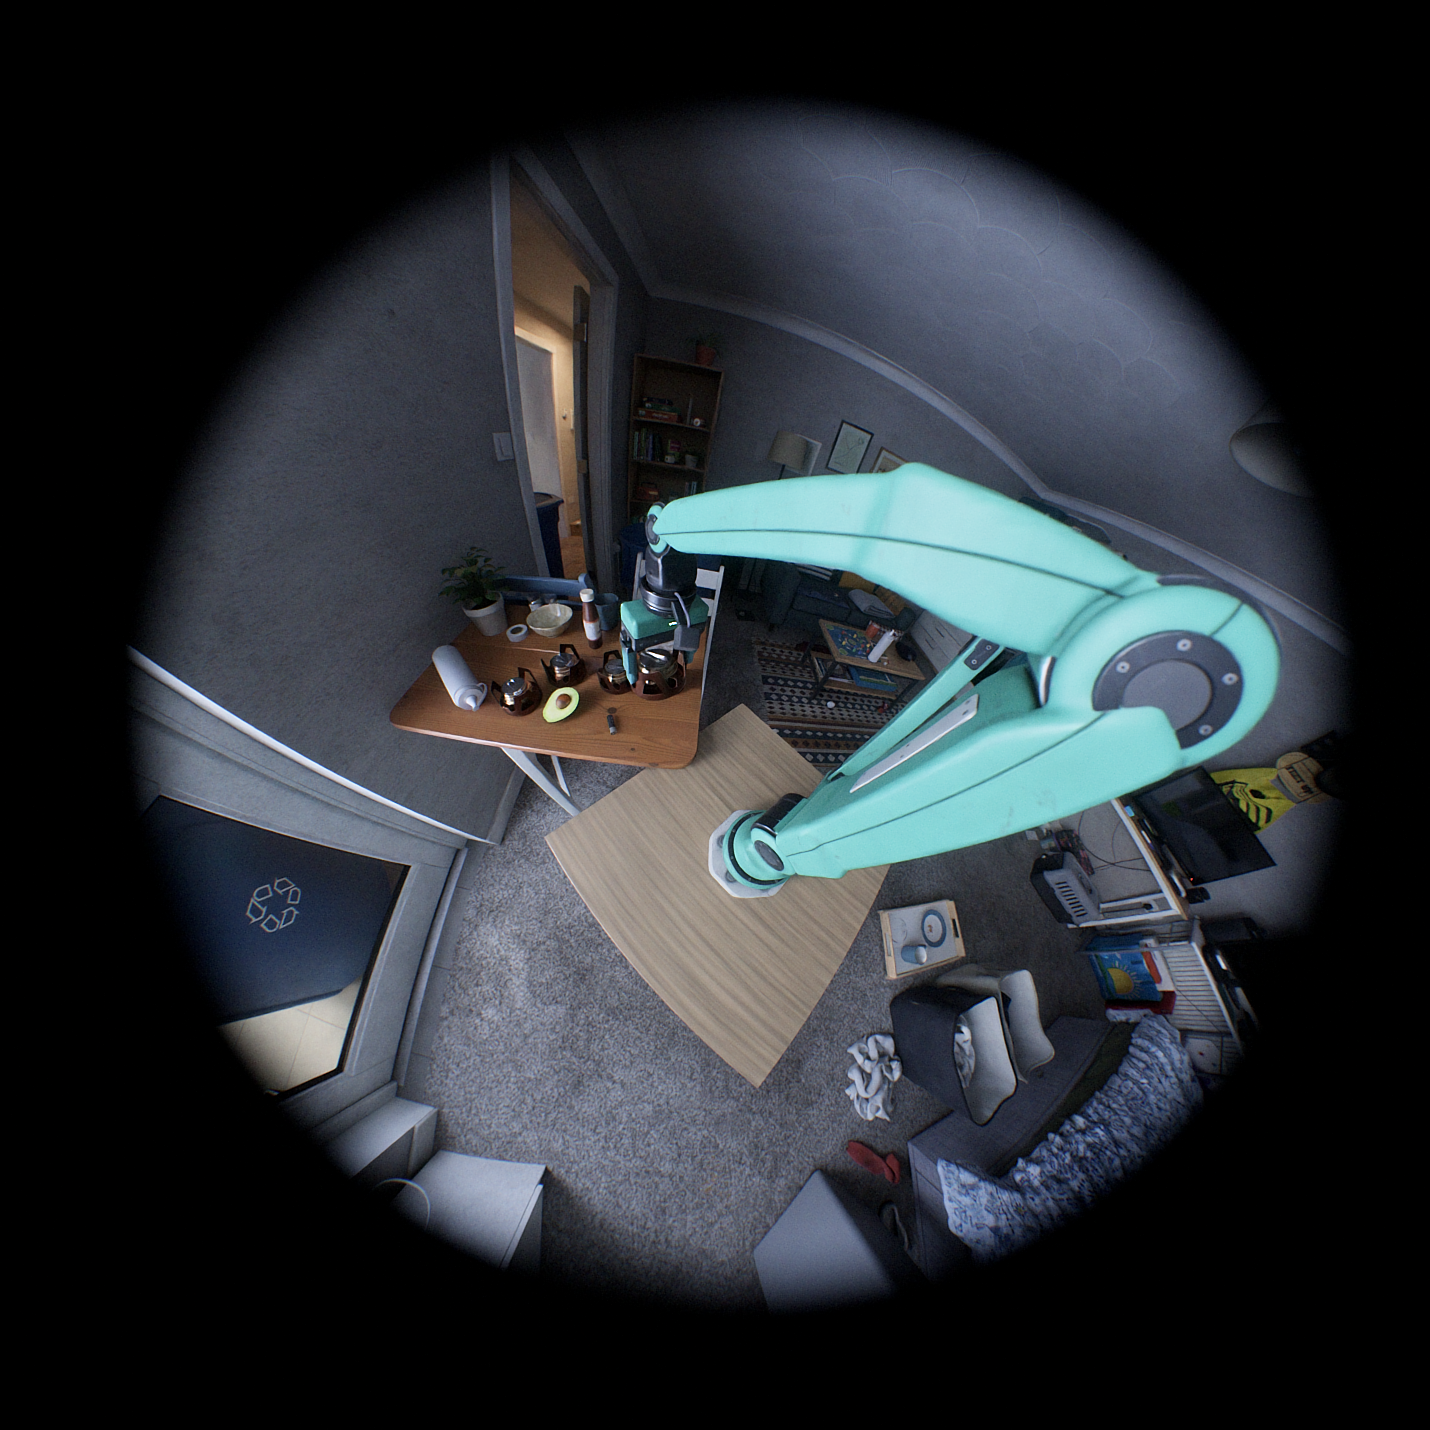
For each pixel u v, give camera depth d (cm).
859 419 151.2
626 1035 55.9
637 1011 61.9
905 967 84.1
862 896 47.1
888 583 9.9
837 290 65.9
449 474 41.2
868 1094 47.7
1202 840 54.9
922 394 129.3
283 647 17.6
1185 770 77.3
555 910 75.8
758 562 255.3
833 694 196.6
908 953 84.2
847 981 80.5
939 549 7.8
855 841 17.4
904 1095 50.1
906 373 117.4
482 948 58.7
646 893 39.7
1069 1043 46.6
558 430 190.0
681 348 113.4
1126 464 66.4
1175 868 65.9
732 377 130.8
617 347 84.9
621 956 72.6
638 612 29.1
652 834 46.8
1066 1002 71.3
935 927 96.9
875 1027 68.5
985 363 72.7
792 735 160.5
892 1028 68.3
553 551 139.9
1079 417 64.9
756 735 68.5
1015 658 153.9
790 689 187.6
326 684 25.5
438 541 45.2
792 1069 56.6
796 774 63.7
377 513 28.3
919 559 8.5
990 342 58.4
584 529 156.2
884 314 71.9
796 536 12.3
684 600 28.6
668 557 24.9
